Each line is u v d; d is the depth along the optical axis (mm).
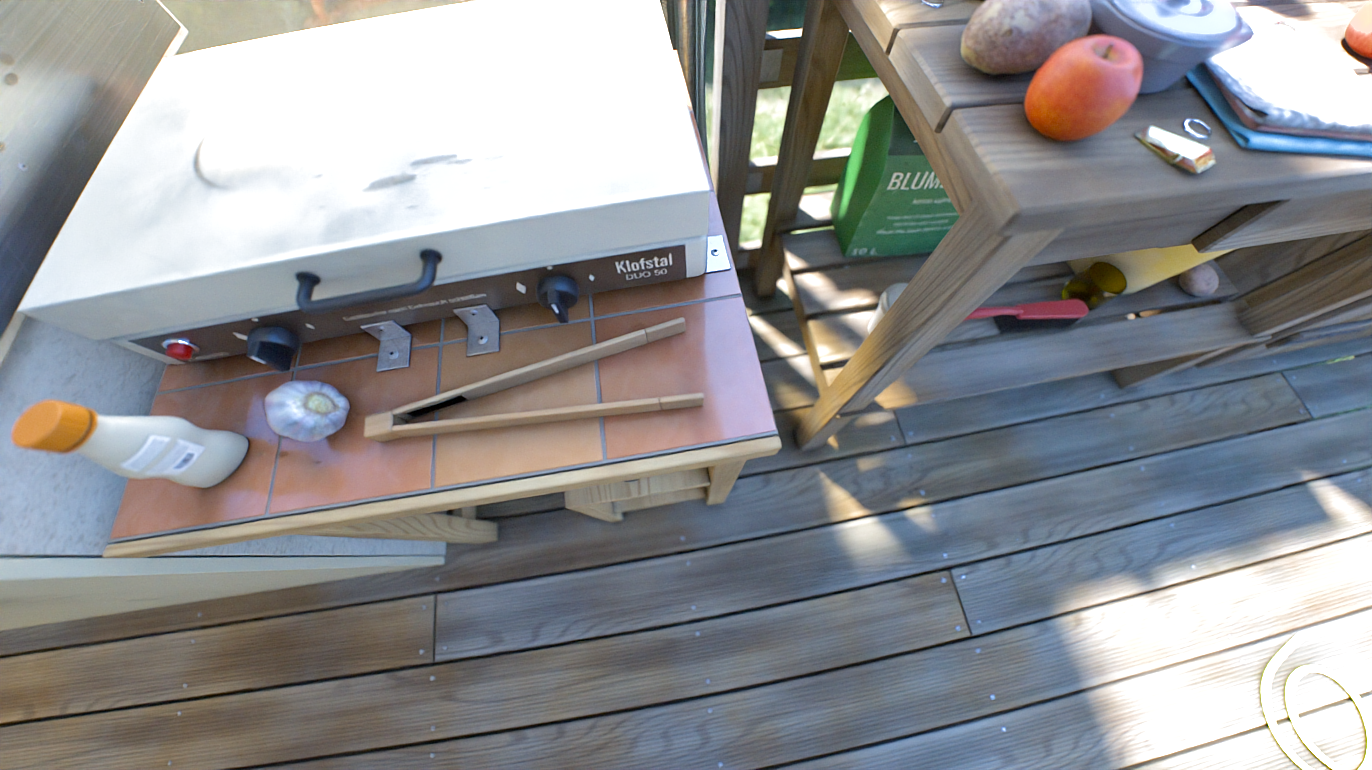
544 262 356
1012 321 848
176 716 868
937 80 330
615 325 413
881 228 835
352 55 397
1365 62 341
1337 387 1105
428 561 841
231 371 403
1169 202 290
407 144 341
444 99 363
